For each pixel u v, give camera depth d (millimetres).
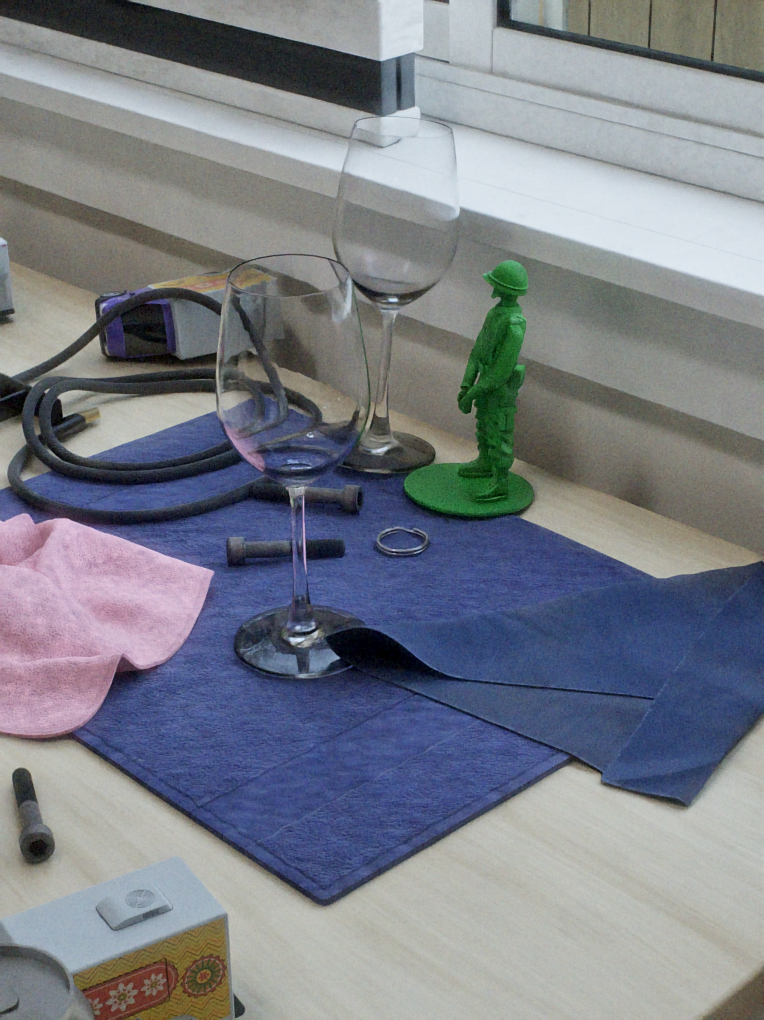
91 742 1015
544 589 1145
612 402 1322
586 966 862
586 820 955
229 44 1493
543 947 873
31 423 1320
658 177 1342
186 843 944
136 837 949
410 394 1463
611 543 1202
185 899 806
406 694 1050
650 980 853
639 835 944
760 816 956
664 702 1034
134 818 963
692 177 1322
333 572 1168
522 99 1405
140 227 1627
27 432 1313
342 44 1399
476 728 1020
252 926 889
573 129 1381
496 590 1146
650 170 1345
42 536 1165
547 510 1241
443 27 1481
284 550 1175
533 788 979
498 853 933
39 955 690
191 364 1456
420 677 1062
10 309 1531
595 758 995
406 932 884
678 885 910
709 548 1194
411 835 941
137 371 1446
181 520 1229
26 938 786
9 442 1343
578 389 1340
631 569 1165
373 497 1253
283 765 994
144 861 933
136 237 1636
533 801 970
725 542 1200
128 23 1568
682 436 1289
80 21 1613
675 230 1248
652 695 1040
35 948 691
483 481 1265
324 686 1058
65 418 1346
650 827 949
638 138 1343
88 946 781
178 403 1395
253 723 1028
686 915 891
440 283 1377
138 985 789
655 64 1320
